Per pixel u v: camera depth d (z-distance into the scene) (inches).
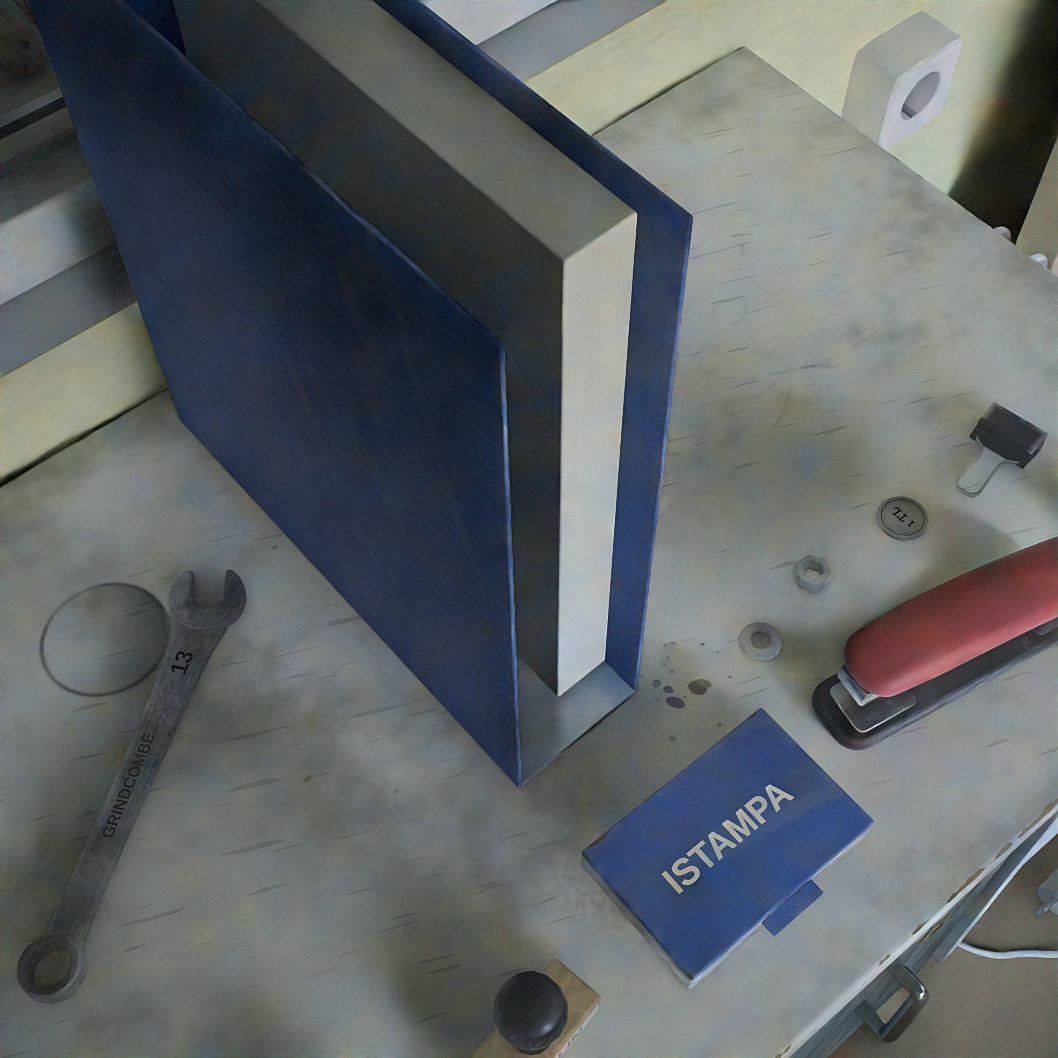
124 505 29.75
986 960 57.91
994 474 29.91
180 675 27.36
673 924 24.40
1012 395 30.99
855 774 26.45
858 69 41.50
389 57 18.96
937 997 57.17
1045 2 46.97
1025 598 25.96
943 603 25.70
